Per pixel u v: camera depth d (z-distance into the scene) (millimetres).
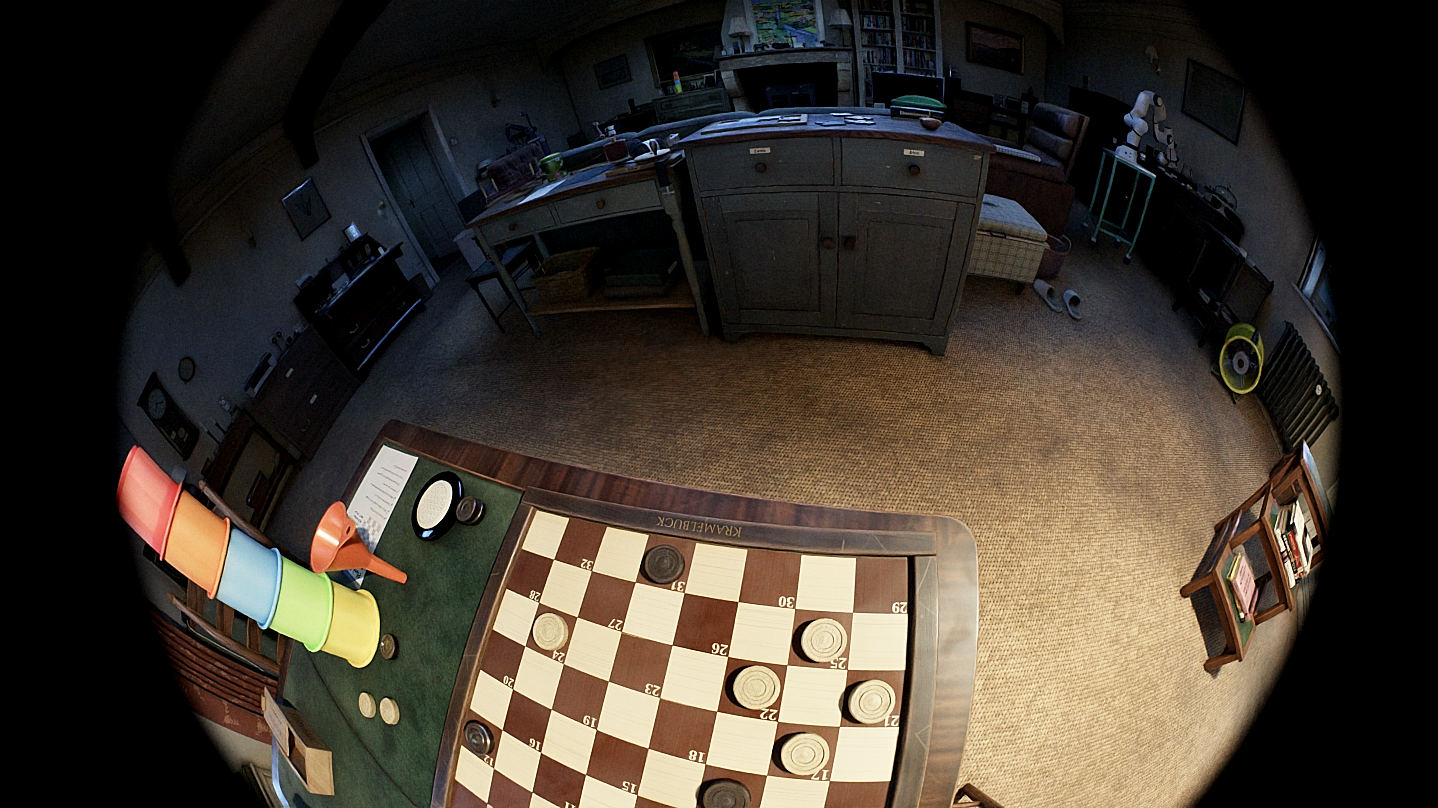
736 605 228
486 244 1386
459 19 1468
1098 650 493
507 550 271
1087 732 349
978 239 1328
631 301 1555
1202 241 804
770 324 1417
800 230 1076
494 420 1486
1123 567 603
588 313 1918
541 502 300
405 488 358
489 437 1420
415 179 3049
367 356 2201
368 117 1671
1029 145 1626
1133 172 1362
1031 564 738
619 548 268
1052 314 1351
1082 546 707
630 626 226
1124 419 906
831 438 1151
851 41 3182
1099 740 308
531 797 132
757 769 150
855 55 3266
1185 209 887
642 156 1024
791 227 1076
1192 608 361
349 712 150
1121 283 1444
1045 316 1349
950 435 1069
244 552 97
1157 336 1106
